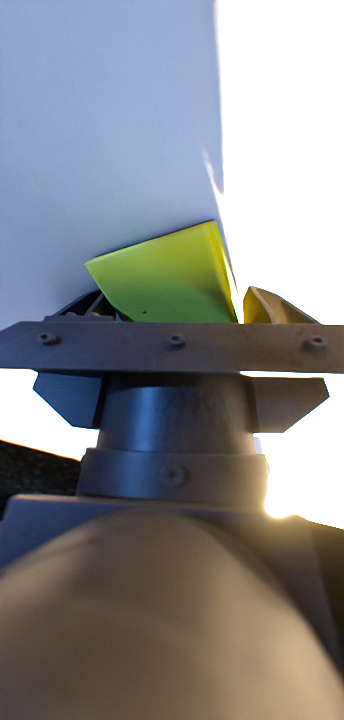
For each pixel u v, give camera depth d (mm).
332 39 87
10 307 176
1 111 107
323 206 120
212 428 71
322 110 99
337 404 217
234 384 85
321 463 289
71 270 153
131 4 86
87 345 71
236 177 115
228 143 108
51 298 168
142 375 82
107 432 78
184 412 72
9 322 185
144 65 95
